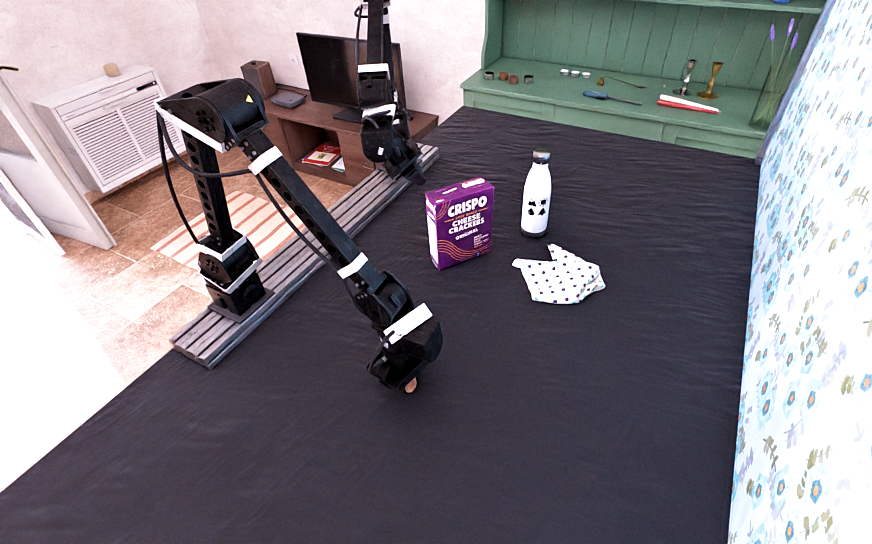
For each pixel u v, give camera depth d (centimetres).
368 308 80.4
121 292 254.1
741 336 102.2
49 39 277.0
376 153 95.8
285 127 321.9
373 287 79.0
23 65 270.1
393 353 86.7
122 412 94.3
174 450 87.7
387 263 125.2
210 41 363.5
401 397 94.2
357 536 75.4
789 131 127.7
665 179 150.5
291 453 86.3
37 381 212.0
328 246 78.3
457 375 97.6
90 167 297.6
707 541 72.8
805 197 92.4
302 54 290.6
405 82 298.6
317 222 74.4
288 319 111.5
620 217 136.3
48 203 274.3
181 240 286.0
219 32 352.7
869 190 63.8
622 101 204.5
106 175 311.9
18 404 203.2
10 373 216.0
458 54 269.1
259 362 102.3
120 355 221.3
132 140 315.5
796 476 57.3
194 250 278.0
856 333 54.3
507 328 106.6
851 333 55.5
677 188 146.3
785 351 75.1
